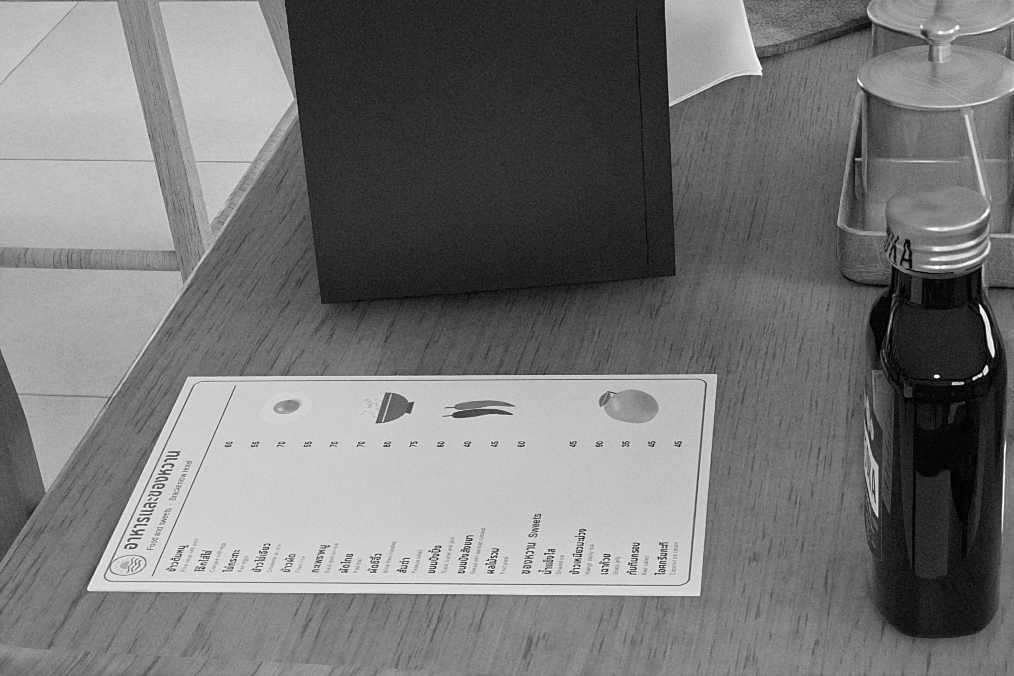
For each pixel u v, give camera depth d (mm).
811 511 824
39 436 2426
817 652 752
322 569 811
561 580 795
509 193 949
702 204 1050
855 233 957
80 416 2457
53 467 2369
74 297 2703
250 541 829
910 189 722
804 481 842
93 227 2867
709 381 907
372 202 949
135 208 2908
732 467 853
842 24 1218
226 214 2419
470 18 914
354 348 954
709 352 930
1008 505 819
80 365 2556
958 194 716
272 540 829
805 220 1028
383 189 946
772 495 835
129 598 806
